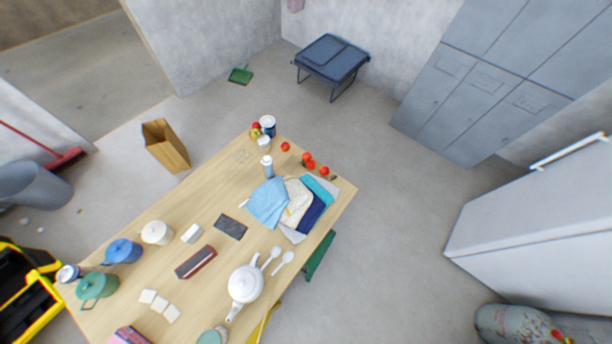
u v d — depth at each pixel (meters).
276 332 1.431
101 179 1.874
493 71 1.481
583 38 1.151
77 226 1.676
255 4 2.417
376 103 2.533
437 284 1.631
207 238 0.989
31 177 1.673
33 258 1.420
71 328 1.378
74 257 1.572
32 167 1.622
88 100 2.295
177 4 1.824
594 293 1.083
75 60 2.581
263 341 1.404
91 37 2.809
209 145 2.111
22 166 1.589
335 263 1.659
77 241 1.625
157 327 0.822
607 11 1.052
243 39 2.564
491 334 1.363
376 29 2.192
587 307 1.168
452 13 1.746
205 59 2.325
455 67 1.614
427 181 2.061
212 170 1.158
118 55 2.670
